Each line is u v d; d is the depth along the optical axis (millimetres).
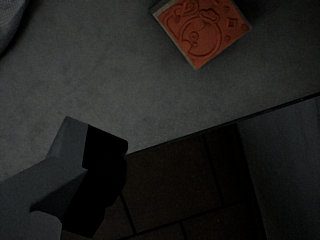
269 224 1053
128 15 245
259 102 262
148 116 259
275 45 255
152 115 259
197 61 232
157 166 1192
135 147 263
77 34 245
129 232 1231
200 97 259
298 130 606
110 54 249
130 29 246
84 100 253
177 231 1242
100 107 255
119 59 250
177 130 262
